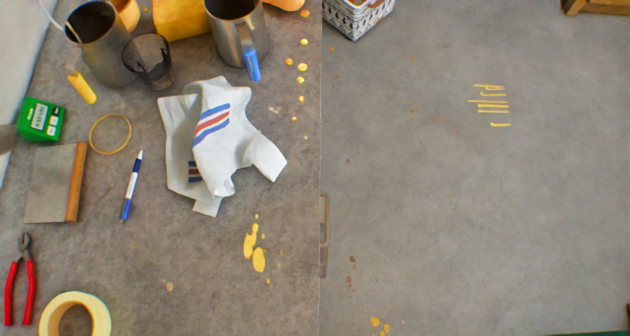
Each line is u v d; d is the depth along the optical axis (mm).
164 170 794
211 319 700
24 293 710
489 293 1532
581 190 1671
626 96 1829
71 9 936
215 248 743
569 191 1669
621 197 1659
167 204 771
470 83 1845
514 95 1825
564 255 1578
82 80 751
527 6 2006
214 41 896
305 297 714
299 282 723
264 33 826
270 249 742
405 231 1617
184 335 690
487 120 1782
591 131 1765
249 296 714
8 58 795
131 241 746
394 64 1878
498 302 1520
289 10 899
